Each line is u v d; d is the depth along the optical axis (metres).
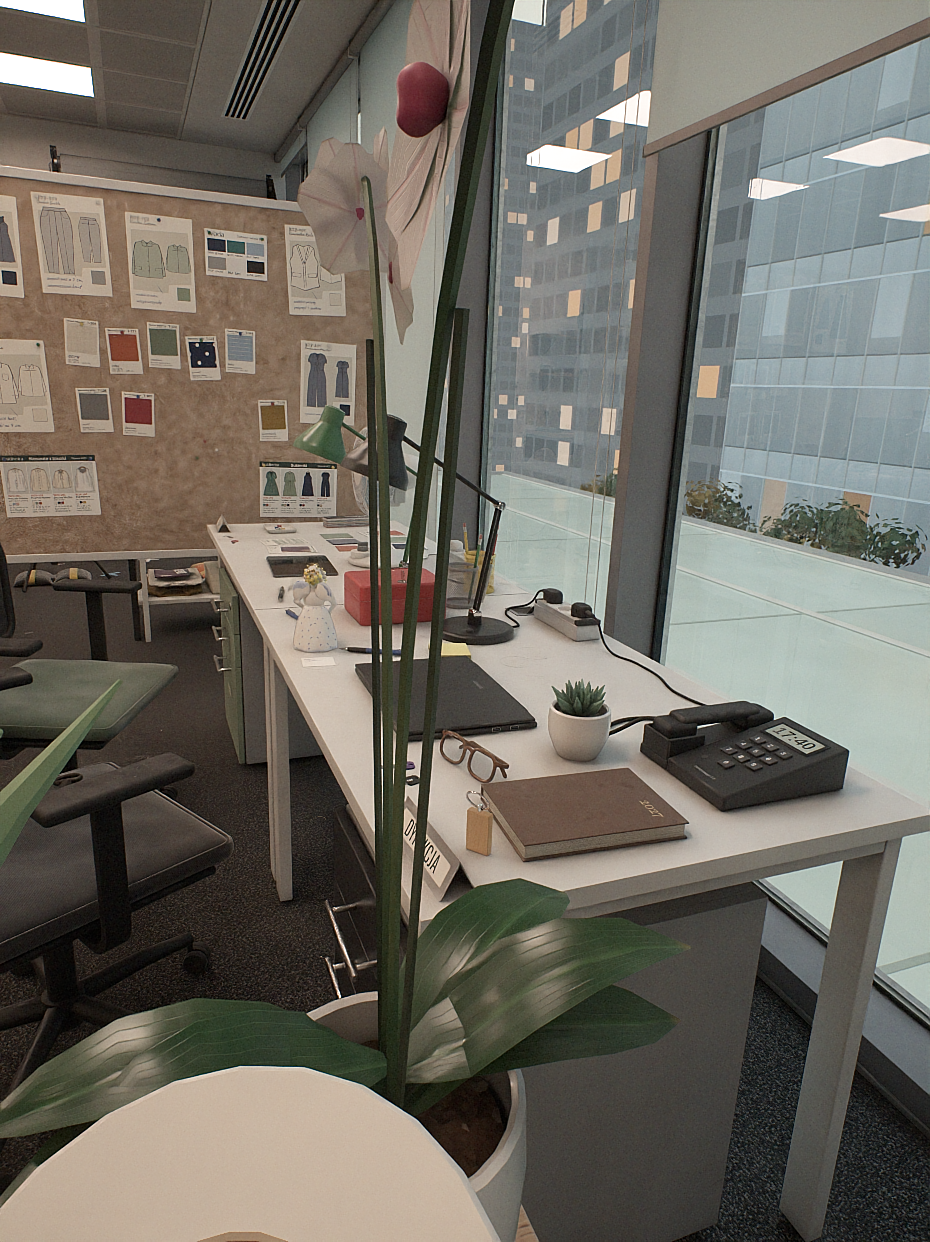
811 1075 1.217
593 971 0.343
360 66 4.102
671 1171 1.192
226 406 3.006
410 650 0.257
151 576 4.158
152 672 2.249
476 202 3.166
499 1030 0.335
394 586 1.771
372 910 1.098
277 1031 0.334
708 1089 1.172
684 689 1.468
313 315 3.030
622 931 0.364
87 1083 0.304
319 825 2.396
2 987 1.725
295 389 3.078
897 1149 1.434
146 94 4.983
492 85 0.148
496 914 0.401
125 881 1.244
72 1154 0.171
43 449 2.828
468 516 3.516
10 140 5.553
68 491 2.891
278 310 2.981
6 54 4.467
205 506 3.075
